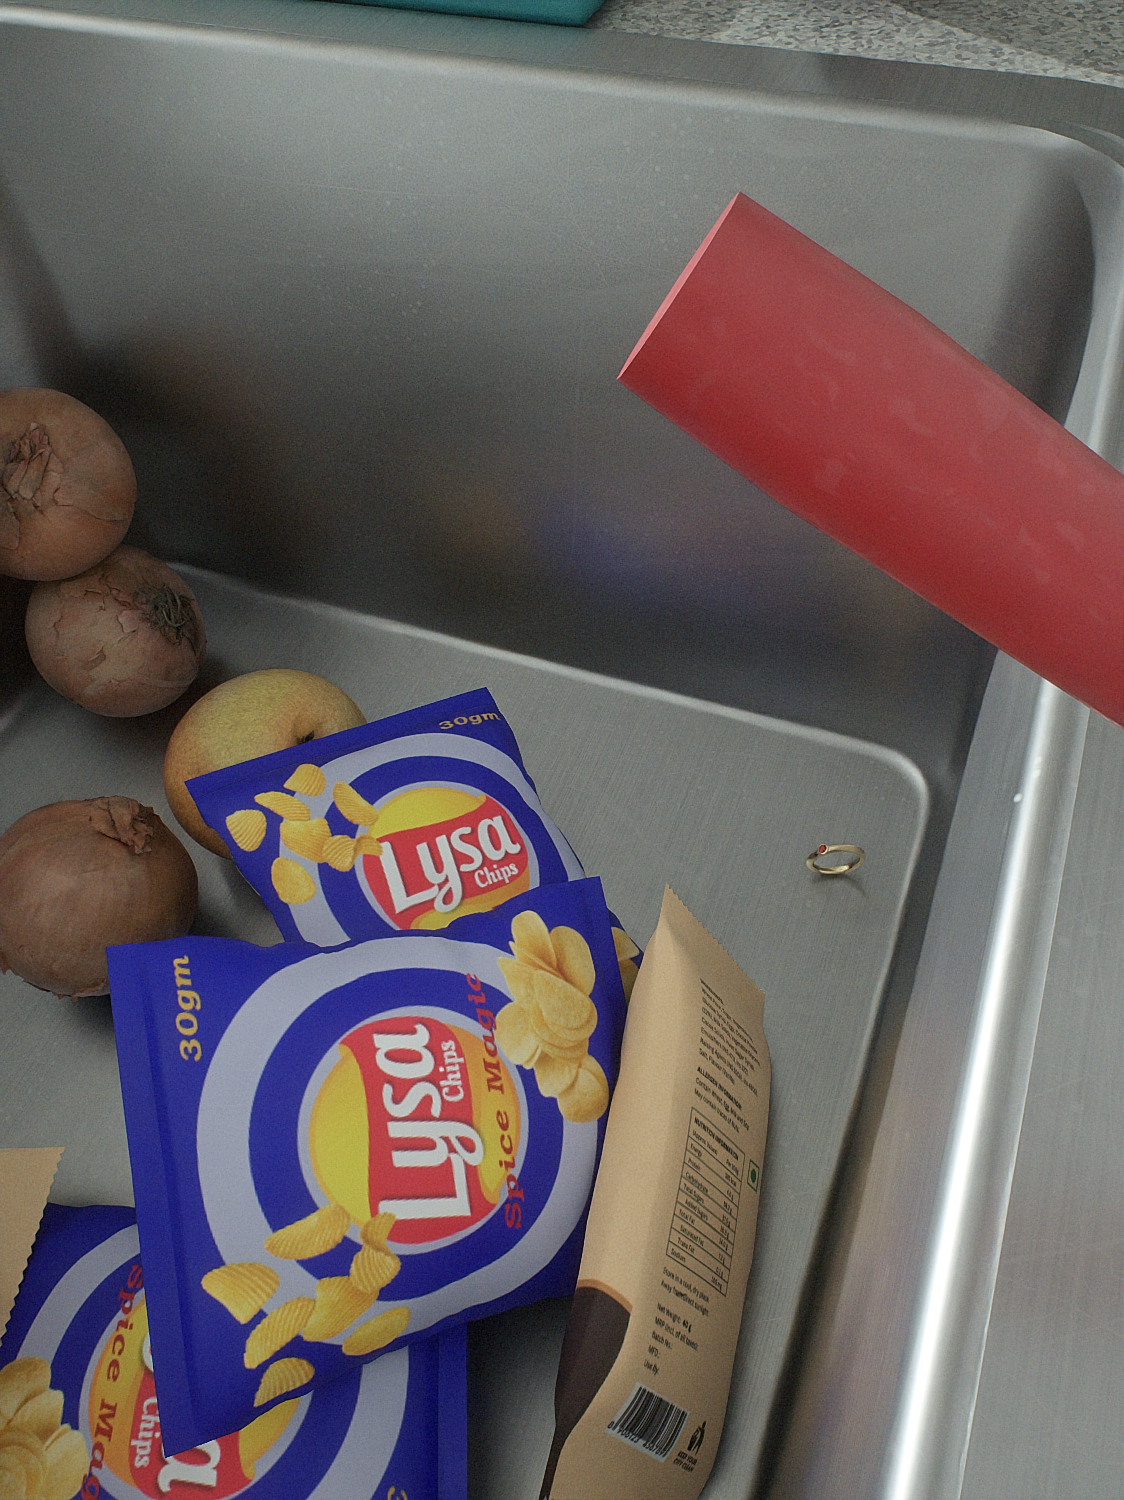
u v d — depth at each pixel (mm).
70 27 385
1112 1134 147
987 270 334
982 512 81
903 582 89
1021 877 172
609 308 389
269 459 509
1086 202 304
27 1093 432
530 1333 373
